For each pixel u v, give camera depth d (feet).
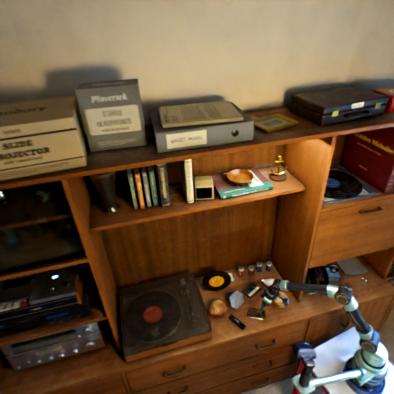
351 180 5.141
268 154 5.166
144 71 4.042
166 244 5.620
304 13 4.190
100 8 3.559
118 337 4.889
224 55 4.203
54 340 4.690
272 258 6.481
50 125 3.020
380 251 5.987
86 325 4.695
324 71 4.720
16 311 4.194
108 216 4.297
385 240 5.376
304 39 4.378
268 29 4.176
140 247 5.496
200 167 4.950
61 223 4.535
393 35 4.707
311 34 4.366
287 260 5.794
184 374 5.344
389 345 7.350
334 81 4.855
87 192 4.450
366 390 4.544
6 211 3.797
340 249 5.170
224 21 3.979
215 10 3.885
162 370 5.093
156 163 3.414
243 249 6.231
